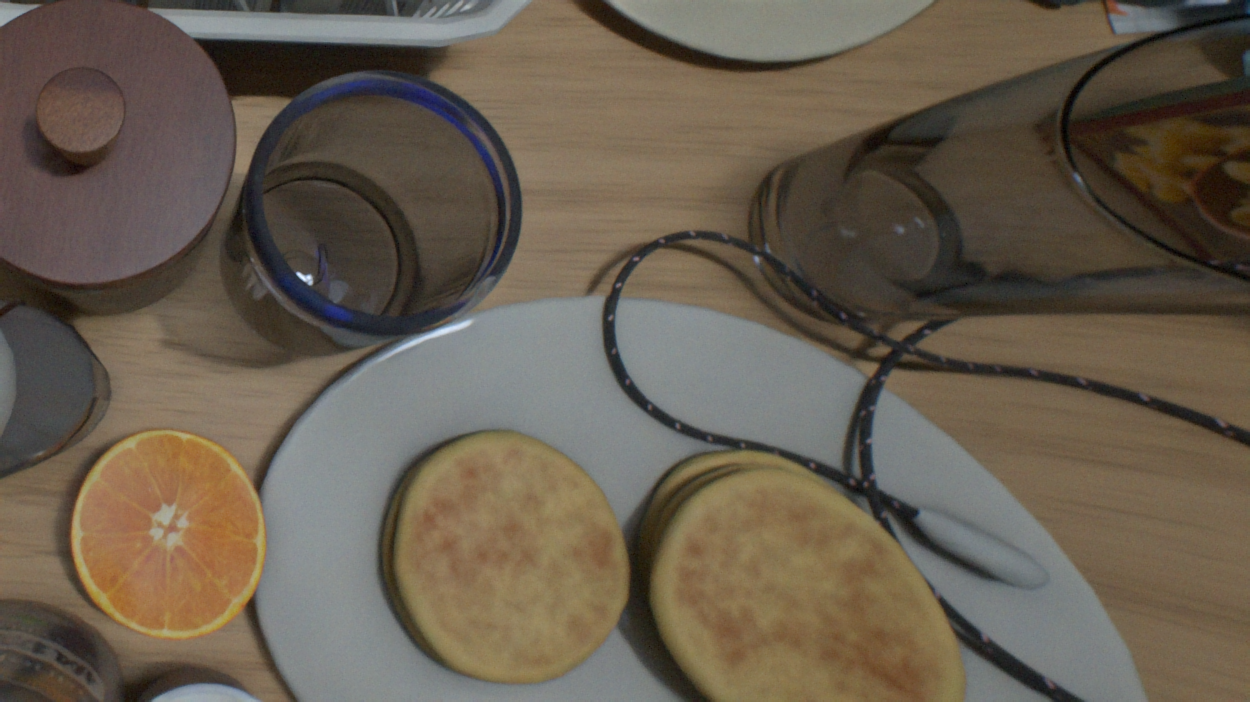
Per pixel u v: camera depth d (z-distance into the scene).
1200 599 0.374
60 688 0.278
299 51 0.431
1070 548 0.377
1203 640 0.372
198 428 0.395
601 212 0.410
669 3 0.415
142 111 0.314
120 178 0.309
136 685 0.373
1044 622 0.357
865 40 0.407
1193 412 0.384
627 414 0.380
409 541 0.353
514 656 0.341
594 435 0.379
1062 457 0.383
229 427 0.394
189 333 0.403
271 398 0.396
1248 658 0.371
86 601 0.381
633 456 0.377
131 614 0.344
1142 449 0.384
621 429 0.379
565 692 0.358
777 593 0.336
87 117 0.284
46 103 0.286
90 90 0.286
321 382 0.397
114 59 0.319
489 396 0.383
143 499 0.358
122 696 0.336
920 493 0.367
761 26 0.411
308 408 0.380
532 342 0.384
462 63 0.427
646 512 0.369
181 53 0.318
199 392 0.398
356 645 0.362
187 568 0.352
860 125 0.415
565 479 0.358
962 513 0.365
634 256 0.384
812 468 0.369
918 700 0.329
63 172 0.310
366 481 0.376
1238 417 0.387
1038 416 0.387
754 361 0.379
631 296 0.401
